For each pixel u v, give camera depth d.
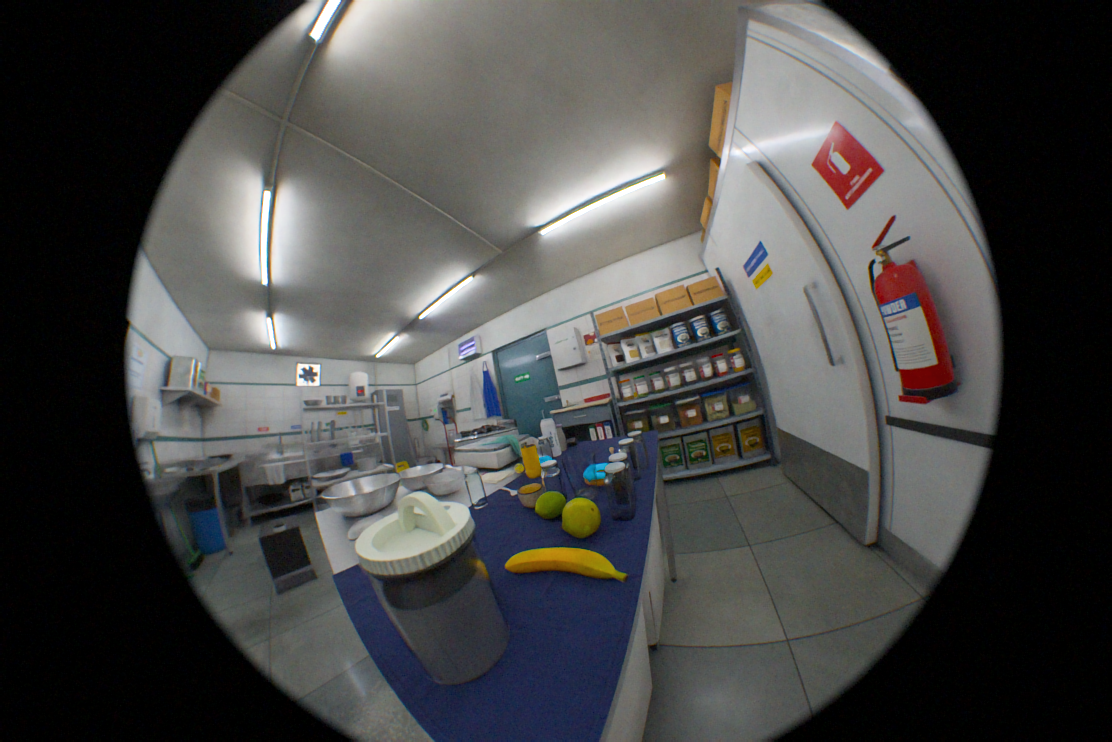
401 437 3.383
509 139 0.897
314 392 2.442
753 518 0.863
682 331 1.782
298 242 0.881
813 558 0.418
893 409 0.303
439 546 0.113
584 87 0.661
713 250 1.656
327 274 1.296
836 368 0.548
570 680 0.073
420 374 4.379
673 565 0.699
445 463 3.772
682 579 0.678
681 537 0.983
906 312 0.190
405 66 0.369
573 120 0.846
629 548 0.238
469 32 0.326
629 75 0.597
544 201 1.435
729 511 1.028
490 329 3.383
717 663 0.249
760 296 1.062
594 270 2.622
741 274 1.211
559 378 2.741
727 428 1.532
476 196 1.235
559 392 2.780
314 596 0.468
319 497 1.727
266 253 0.755
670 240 2.197
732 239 1.140
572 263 2.375
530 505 0.422
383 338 2.865
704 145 1.006
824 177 0.350
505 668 0.085
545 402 2.887
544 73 0.571
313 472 1.781
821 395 0.667
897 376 0.287
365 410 3.233
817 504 0.666
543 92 0.667
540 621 0.140
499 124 0.794
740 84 0.401
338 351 2.713
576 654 0.097
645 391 1.887
